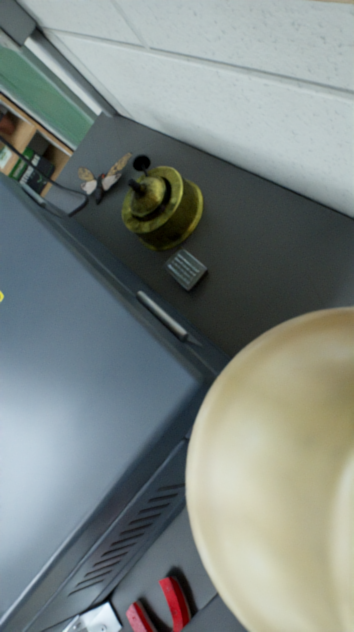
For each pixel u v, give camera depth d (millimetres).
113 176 526
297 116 249
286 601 61
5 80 1187
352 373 59
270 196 388
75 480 245
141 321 251
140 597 352
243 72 244
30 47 560
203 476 80
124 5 264
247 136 334
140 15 263
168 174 422
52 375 284
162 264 445
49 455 264
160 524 329
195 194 434
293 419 61
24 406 292
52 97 899
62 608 300
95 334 270
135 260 471
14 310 334
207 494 79
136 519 281
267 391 75
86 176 557
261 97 257
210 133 390
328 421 50
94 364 263
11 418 297
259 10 182
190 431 249
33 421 282
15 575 253
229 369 89
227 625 207
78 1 307
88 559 270
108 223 518
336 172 283
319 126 242
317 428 52
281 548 55
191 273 404
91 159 581
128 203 447
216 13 206
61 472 254
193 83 308
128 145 540
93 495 234
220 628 209
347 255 330
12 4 402
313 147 272
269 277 365
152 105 432
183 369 222
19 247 357
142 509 276
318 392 61
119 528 271
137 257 470
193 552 336
